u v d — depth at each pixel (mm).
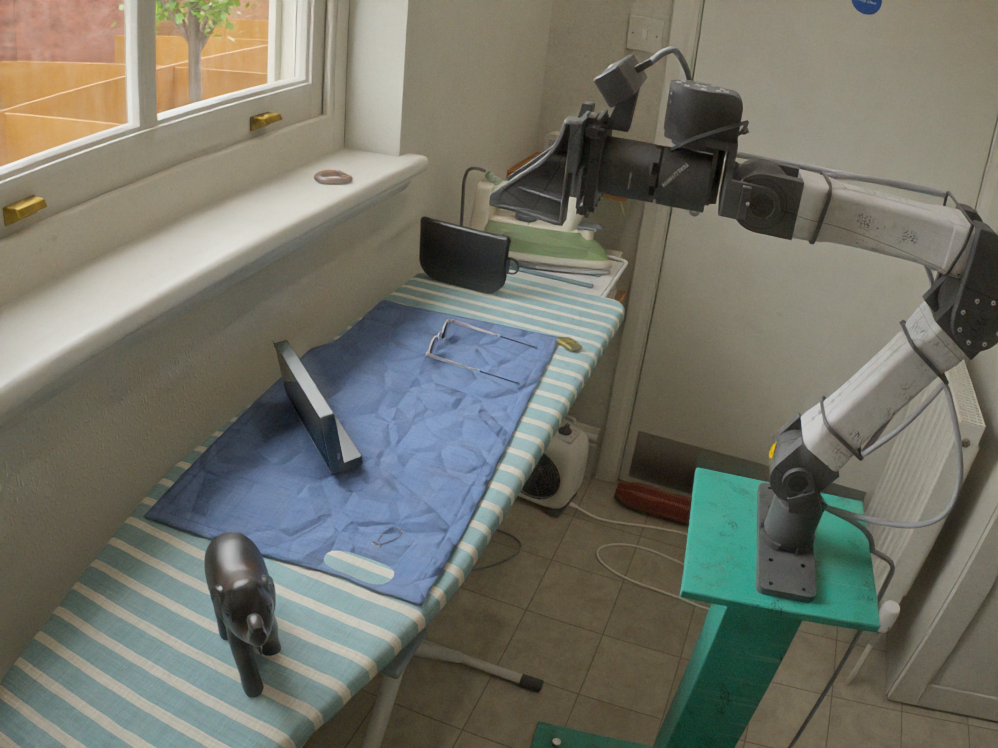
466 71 1467
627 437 2326
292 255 1080
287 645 654
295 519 799
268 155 1134
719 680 953
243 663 595
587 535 2147
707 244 1957
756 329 2005
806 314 1934
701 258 1979
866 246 684
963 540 1492
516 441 966
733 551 867
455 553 784
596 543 2121
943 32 1498
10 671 567
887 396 744
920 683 1577
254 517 794
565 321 1269
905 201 670
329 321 1230
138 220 909
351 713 1559
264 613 575
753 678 936
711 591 808
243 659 595
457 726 1560
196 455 879
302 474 866
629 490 2232
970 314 660
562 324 1259
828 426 772
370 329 1181
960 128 1579
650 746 1523
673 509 2188
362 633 678
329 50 1207
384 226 1325
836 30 1602
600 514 2232
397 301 1282
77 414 748
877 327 1872
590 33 1827
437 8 1277
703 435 2199
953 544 1551
